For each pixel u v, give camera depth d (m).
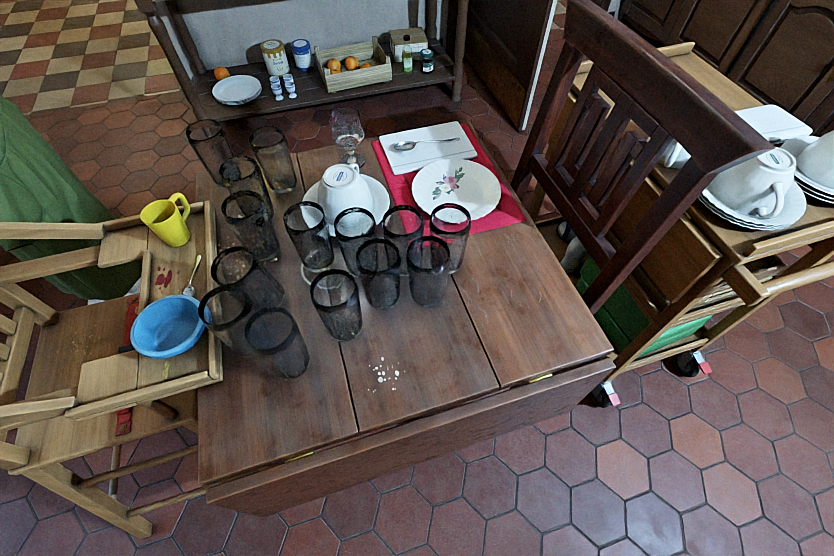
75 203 1.202
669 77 0.655
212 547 1.173
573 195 0.918
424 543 1.183
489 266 0.817
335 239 0.854
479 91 2.486
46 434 0.798
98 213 1.309
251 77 2.209
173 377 0.667
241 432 0.634
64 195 1.167
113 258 0.803
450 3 2.467
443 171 0.956
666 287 0.906
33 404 0.602
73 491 0.886
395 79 2.281
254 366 0.695
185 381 0.643
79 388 0.656
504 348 0.716
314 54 2.428
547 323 0.745
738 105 1.013
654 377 1.467
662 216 0.702
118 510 1.040
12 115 1.081
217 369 0.662
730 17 2.164
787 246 0.761
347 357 0.705
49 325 0.932
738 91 1.048
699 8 2.310
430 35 2.533
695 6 2.337
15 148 1.029
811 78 1.893
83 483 0.899
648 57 0.686
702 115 0.611
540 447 1.331
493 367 0.697
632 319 1.183
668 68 0.660
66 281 1.267
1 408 0.587
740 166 0.763
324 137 2.228
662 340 1.207
